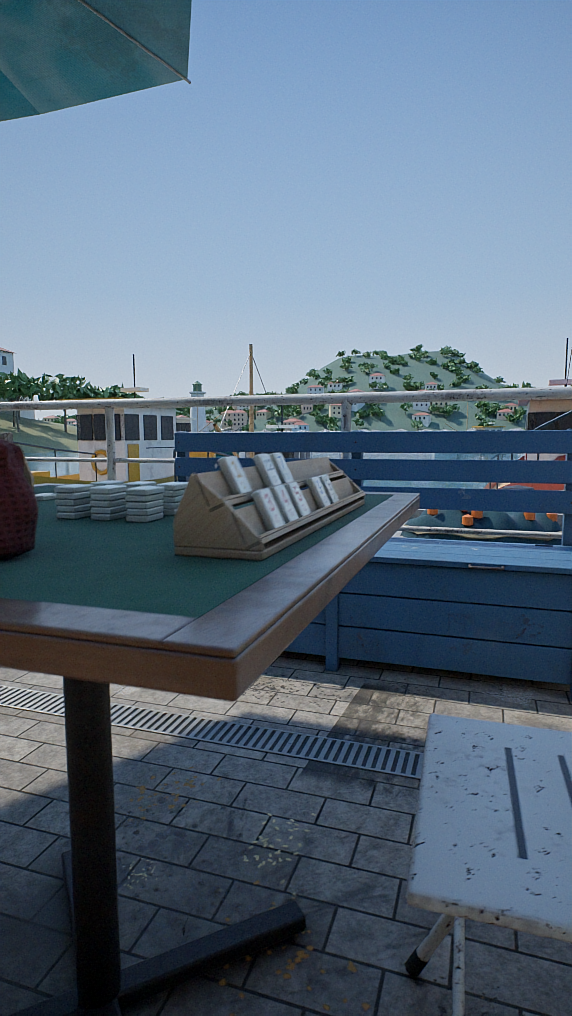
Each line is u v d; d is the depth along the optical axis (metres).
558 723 1.720
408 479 2.321
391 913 1.038
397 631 2.031
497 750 0.722
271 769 1.486
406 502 0.883
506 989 0.897
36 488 1.159
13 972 0.928
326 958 0.950
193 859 1.172
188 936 0.992
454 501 2.275
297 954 0.956
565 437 2.128
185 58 2.037
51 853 1.191
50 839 1.232
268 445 2.490
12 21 1.973
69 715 0.783
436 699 1.878
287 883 1.108
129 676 0.295
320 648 2.119
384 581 2.018
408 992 0.892
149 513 0.690
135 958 0.951
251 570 0.441
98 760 0.793
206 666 0.280
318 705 1.838
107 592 0.380
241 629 0.303
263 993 0.891
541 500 2.176
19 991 0.897
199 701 1.869
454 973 0.770
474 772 0.674
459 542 2.253
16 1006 0.873
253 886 1.101
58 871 1.142
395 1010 0.864
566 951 0.962
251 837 1.235
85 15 1.937
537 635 1.880
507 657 1.917
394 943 0.977
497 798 0.627
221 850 1.197
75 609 0.339
